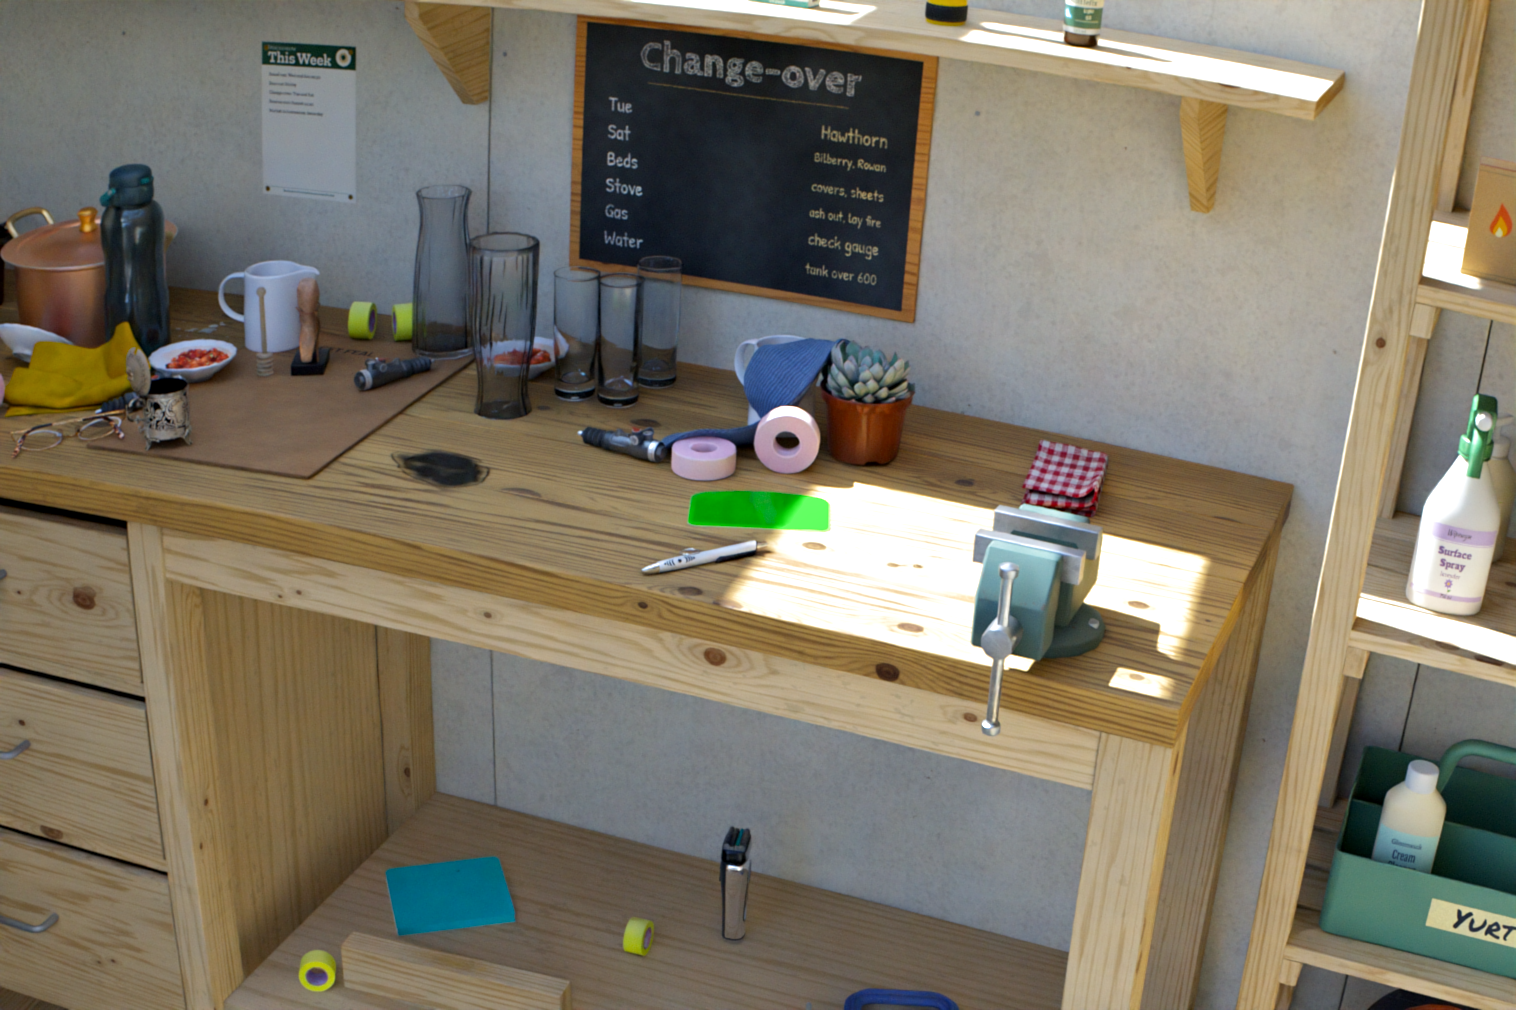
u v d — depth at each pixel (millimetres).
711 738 2806
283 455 2173
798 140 2301
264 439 2207
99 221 2500
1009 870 2783
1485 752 2275
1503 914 2242
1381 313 1880
